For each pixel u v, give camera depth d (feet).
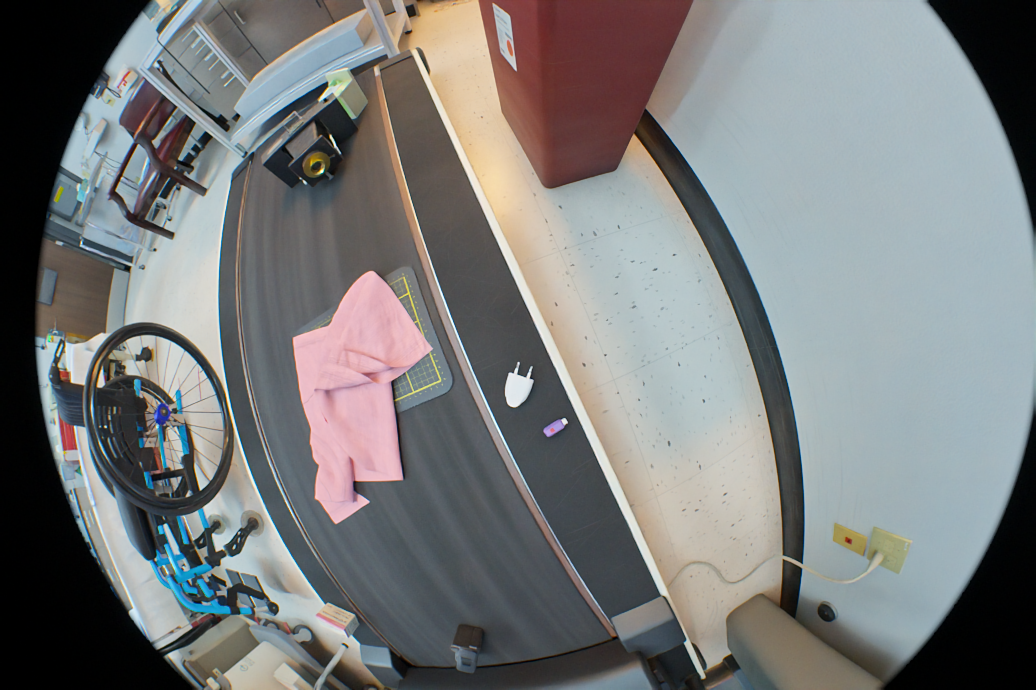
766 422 1.792
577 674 0.803
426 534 1.193
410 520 1.205
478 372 1.318
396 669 0.820
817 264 1.049
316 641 1.269
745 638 0.998
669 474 1.757
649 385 1.864
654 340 1.911
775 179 1.114
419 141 1.544
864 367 0.834
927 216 0.296
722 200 1.635
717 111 1.245
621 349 1.904
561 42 0.813
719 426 1.803
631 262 2.000
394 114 1.604
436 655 0.991
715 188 1.646
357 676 1.161
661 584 1.104
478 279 1.387
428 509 1.219
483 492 1.239
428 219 1.445
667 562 1.623
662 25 0.747
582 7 0.639
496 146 2.177
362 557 1.146
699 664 0.886
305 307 1.393
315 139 1.218
